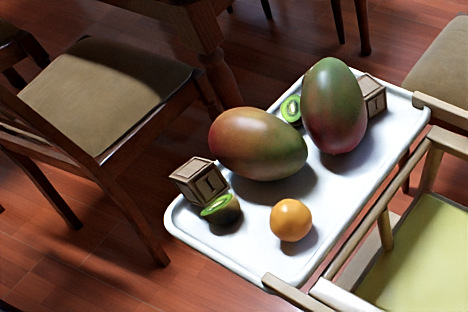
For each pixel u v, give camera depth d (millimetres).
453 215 892
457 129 1252
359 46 2033
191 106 1842
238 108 683
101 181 1150
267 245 682
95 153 1148
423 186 975
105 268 1464
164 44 2046
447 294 806
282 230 645
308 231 669
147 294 1417
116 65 1252
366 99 771
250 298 1409
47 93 1197
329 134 703
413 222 884
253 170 683
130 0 1136
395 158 753
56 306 1398
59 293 1420
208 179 684
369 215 724
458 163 1683
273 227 648
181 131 1772
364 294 806
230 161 677
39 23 2129
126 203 1243
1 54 1385
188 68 1309
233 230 696
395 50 2018
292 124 786
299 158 691
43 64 1485
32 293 1420
